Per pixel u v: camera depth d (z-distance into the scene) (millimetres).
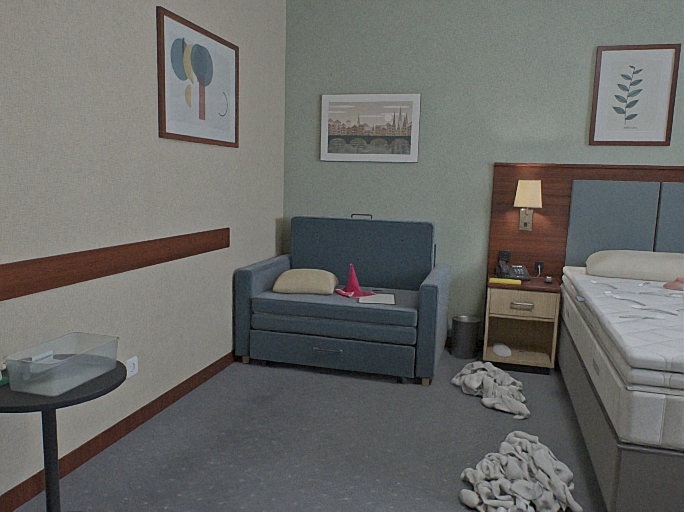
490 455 2351
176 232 2829
